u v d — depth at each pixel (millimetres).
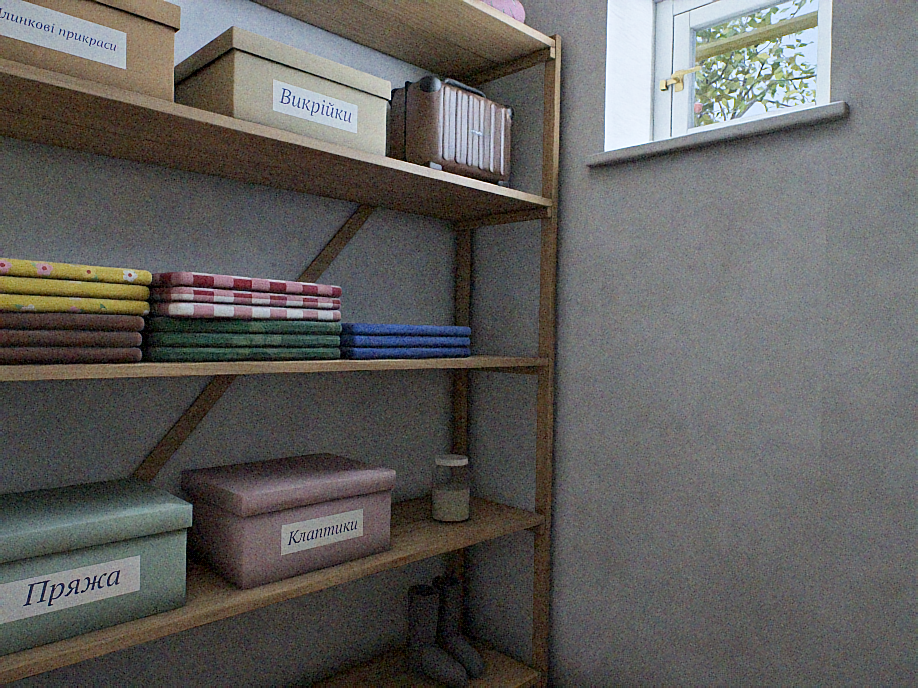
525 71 1973
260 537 1285
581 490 1815
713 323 1553
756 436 1480
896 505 1288
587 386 1805
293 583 1302
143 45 1116
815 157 1398
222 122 1164
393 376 1943
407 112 1691
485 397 2078
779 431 1445
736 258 1516
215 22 1547
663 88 1904
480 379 2094
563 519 1858
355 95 1420
